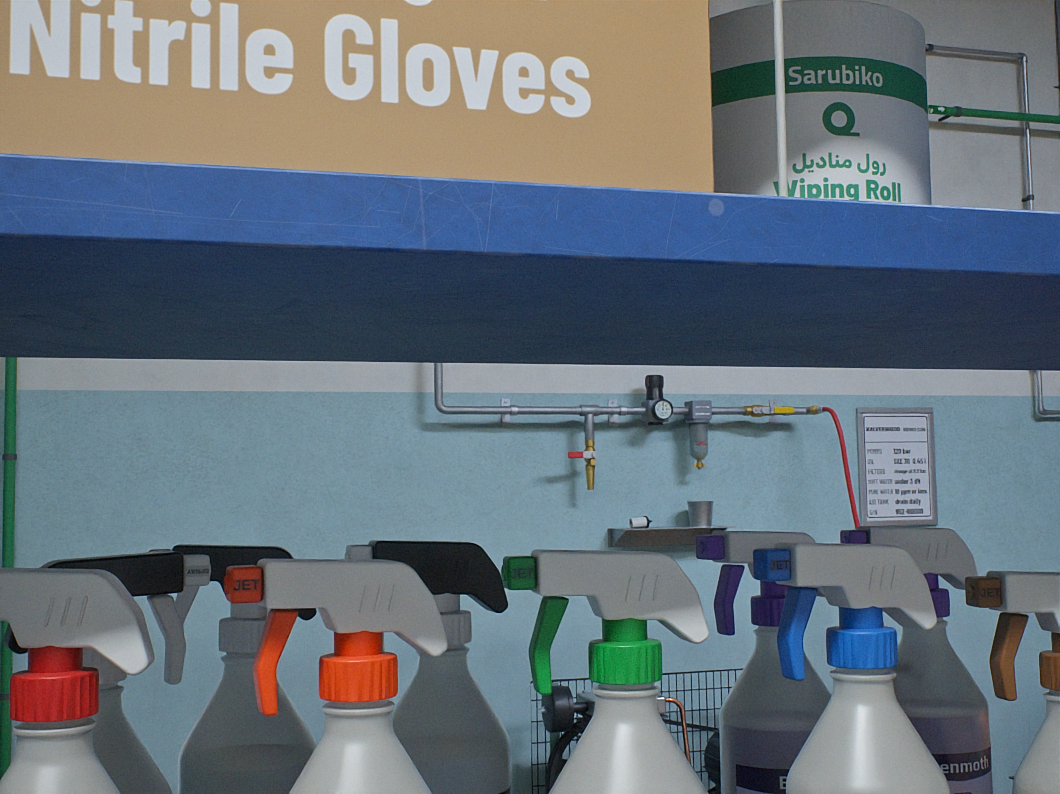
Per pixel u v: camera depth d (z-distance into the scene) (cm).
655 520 340.5
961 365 107.2
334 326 75.4
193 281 58.7
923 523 362.6
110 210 49.2
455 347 87.5
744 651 344.8
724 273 59.0
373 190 52.2
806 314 73.6
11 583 56.6
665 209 55.9
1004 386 375.3
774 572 67.0
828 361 101.8
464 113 61.8
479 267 56.3
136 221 49.5
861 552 68.5
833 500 356.2
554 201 54.5
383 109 60.6
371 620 60.8
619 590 64.5
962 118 378.5
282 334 78.8
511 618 327.0
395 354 91.3
